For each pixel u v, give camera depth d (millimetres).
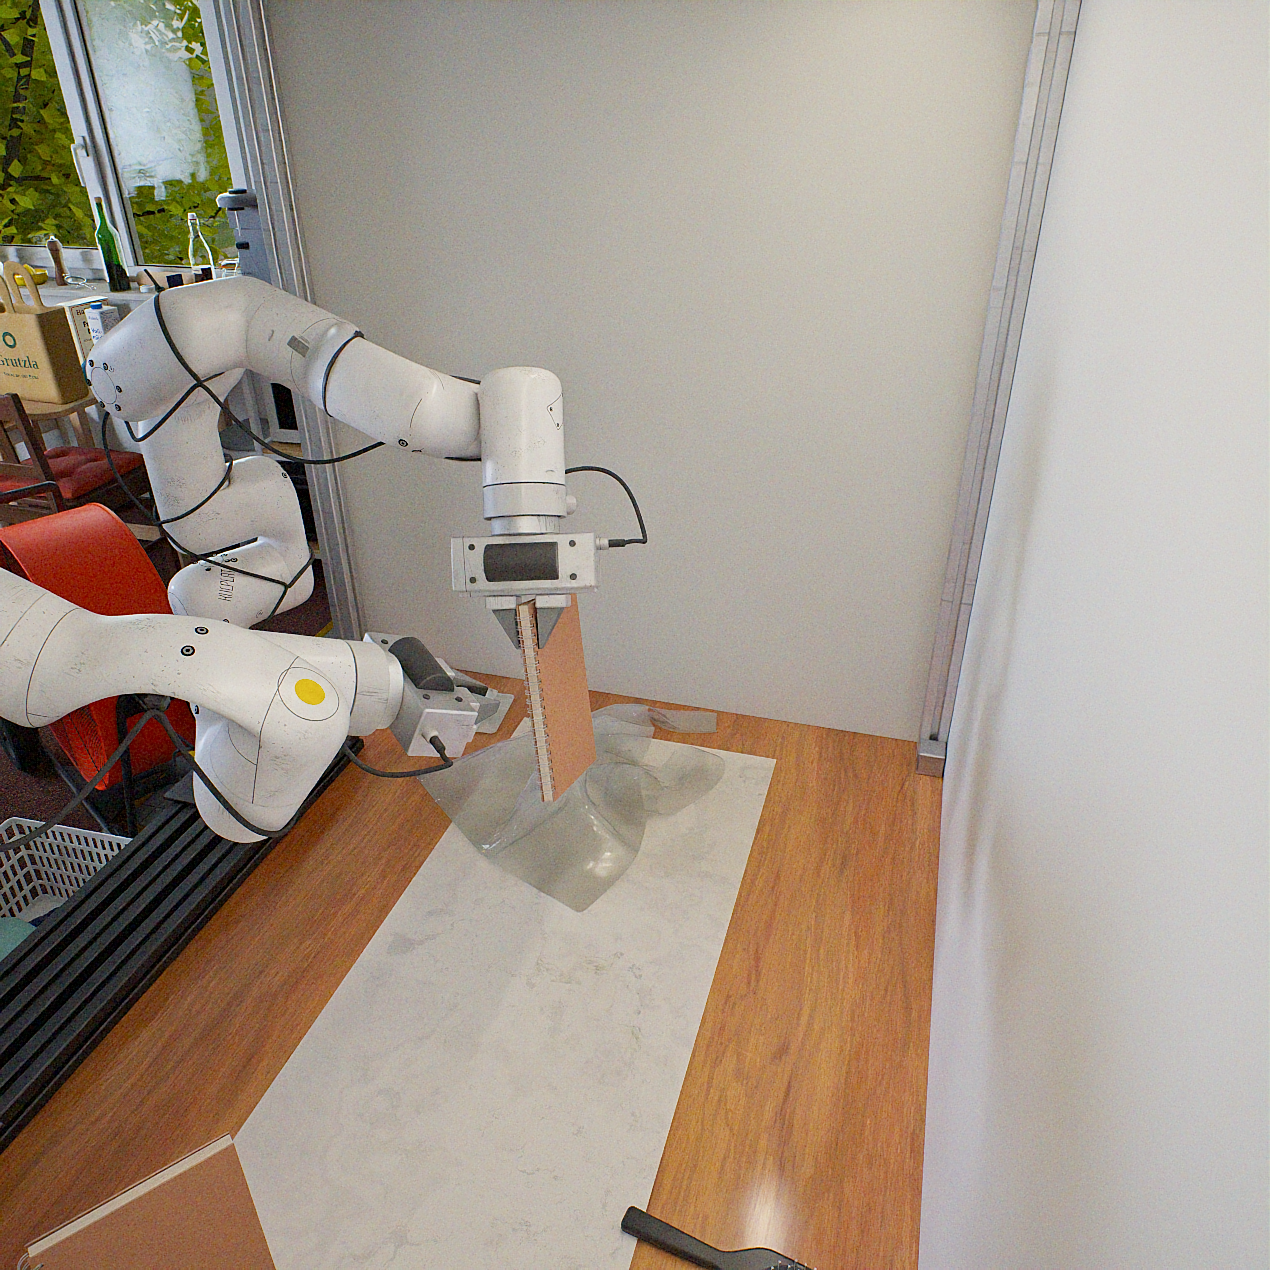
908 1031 1056
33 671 625
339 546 1587
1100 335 582
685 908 1210
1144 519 405
